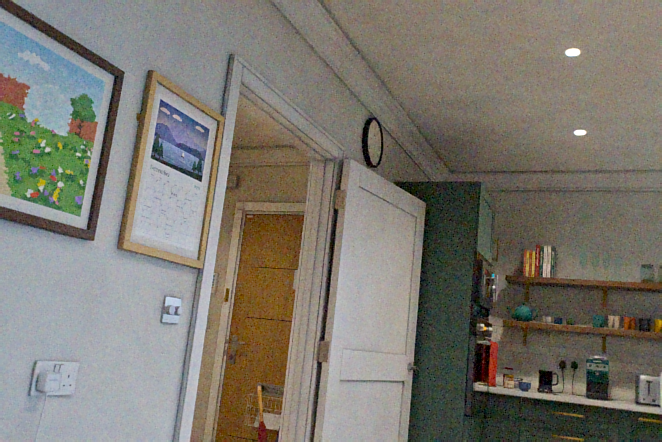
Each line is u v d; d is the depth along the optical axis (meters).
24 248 1.555
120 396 1.875
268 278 4.993
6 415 1.517
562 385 4.706
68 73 1.655
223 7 2.337
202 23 2.218
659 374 4.480
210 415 4.899
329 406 3.056
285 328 4.839
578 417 4.112
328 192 3.283
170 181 2.052
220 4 2.319
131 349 1.915
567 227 4.950
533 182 5.099
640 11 2.672
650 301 4.612
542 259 4.775
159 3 2.004
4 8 1.471
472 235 3.968
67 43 1.636
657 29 2.796
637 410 3.950
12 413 1.532
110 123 1.783
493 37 3.018
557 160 4.714
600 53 3.061
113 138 1.828
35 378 1.582
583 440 4.026
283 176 5.145
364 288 3.389
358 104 3.623
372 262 3.470
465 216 4.012
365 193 3.416
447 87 3.638
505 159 4.821
